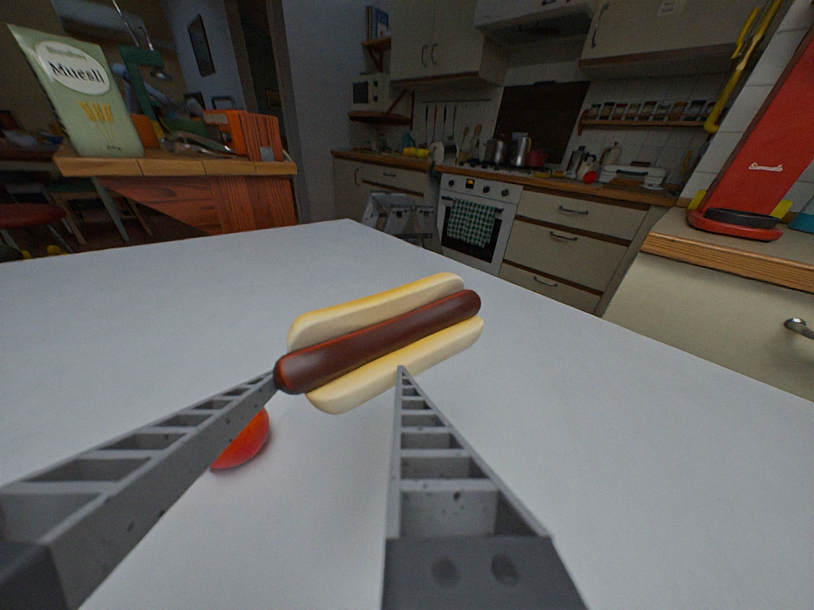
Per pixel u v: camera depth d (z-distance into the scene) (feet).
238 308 1.487
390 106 7.486
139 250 2.045
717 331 1.601
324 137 8.225
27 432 0.828
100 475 0.243
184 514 0.684
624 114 4.801
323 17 6.946
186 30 10.889
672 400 1.149
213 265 1.923
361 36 7.750
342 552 0.645
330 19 7.068
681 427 1.033
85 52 1.948
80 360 1.086
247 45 14.337
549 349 1.387
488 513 0.215
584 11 4.069
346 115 8.403
